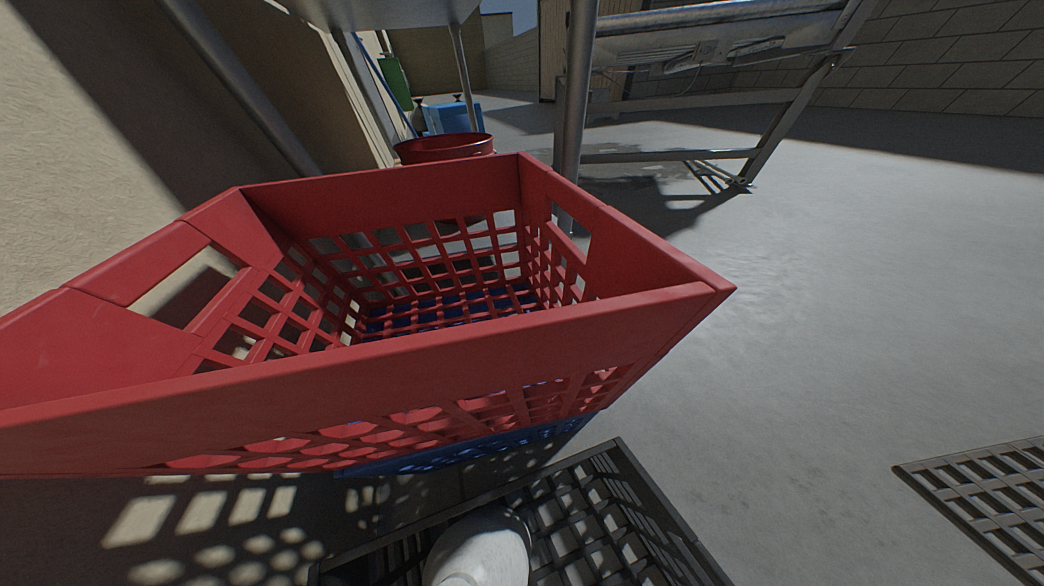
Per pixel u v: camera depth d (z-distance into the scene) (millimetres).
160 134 307
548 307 433
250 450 156
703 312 116
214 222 239
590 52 407
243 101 369
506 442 404
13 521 149
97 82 263
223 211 252
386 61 3392
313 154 679
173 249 199
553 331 101
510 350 108
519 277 503
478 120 1808
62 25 250
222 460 169
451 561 261
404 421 178
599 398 262
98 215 229
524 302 588
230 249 246
